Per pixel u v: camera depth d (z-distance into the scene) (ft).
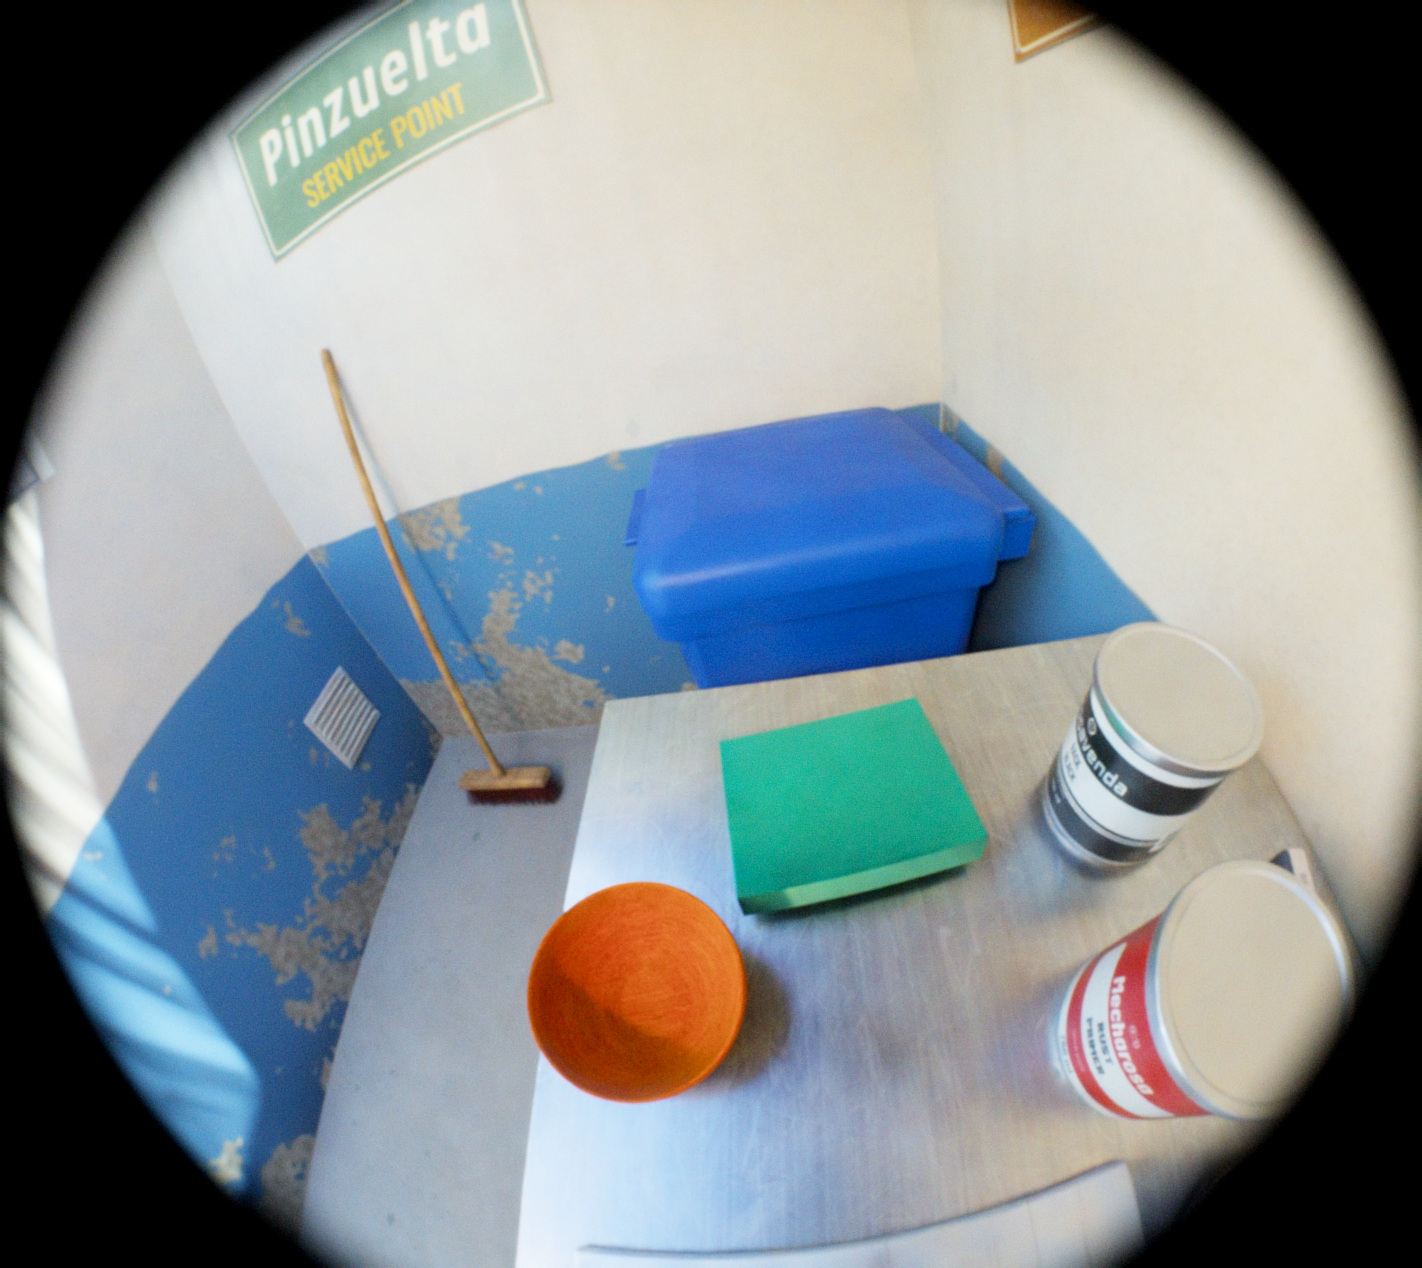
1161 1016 0.363
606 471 3.406
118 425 1.802
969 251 1.957
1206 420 0.912
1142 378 1.125
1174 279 0.838
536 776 4.463
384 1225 1.798
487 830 4.536
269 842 2.975
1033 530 2.122
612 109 1.815
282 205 1.836
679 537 1.976
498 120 1.780
